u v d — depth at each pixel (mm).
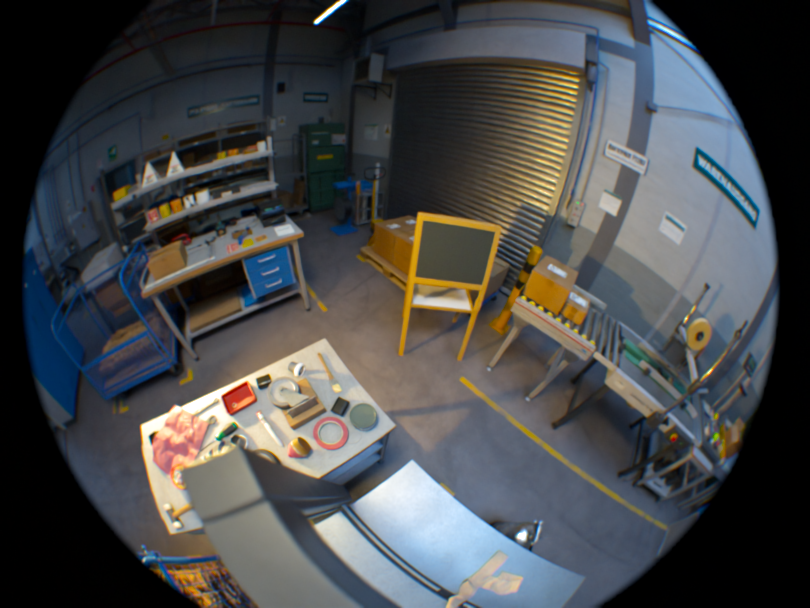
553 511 796
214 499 79
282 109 3289
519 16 1015
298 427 602
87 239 1176
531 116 1659
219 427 520
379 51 2604
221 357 1610
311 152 3633
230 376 1492
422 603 177
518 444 1300
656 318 1331
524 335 2244
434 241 1475
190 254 1313
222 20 1070
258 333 1914
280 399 615
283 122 3479
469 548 361
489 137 2129
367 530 425
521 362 1949
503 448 1286
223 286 2128
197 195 1292
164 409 1017
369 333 2109
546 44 955
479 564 299
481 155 2310
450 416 1511
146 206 1015
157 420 420
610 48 596
